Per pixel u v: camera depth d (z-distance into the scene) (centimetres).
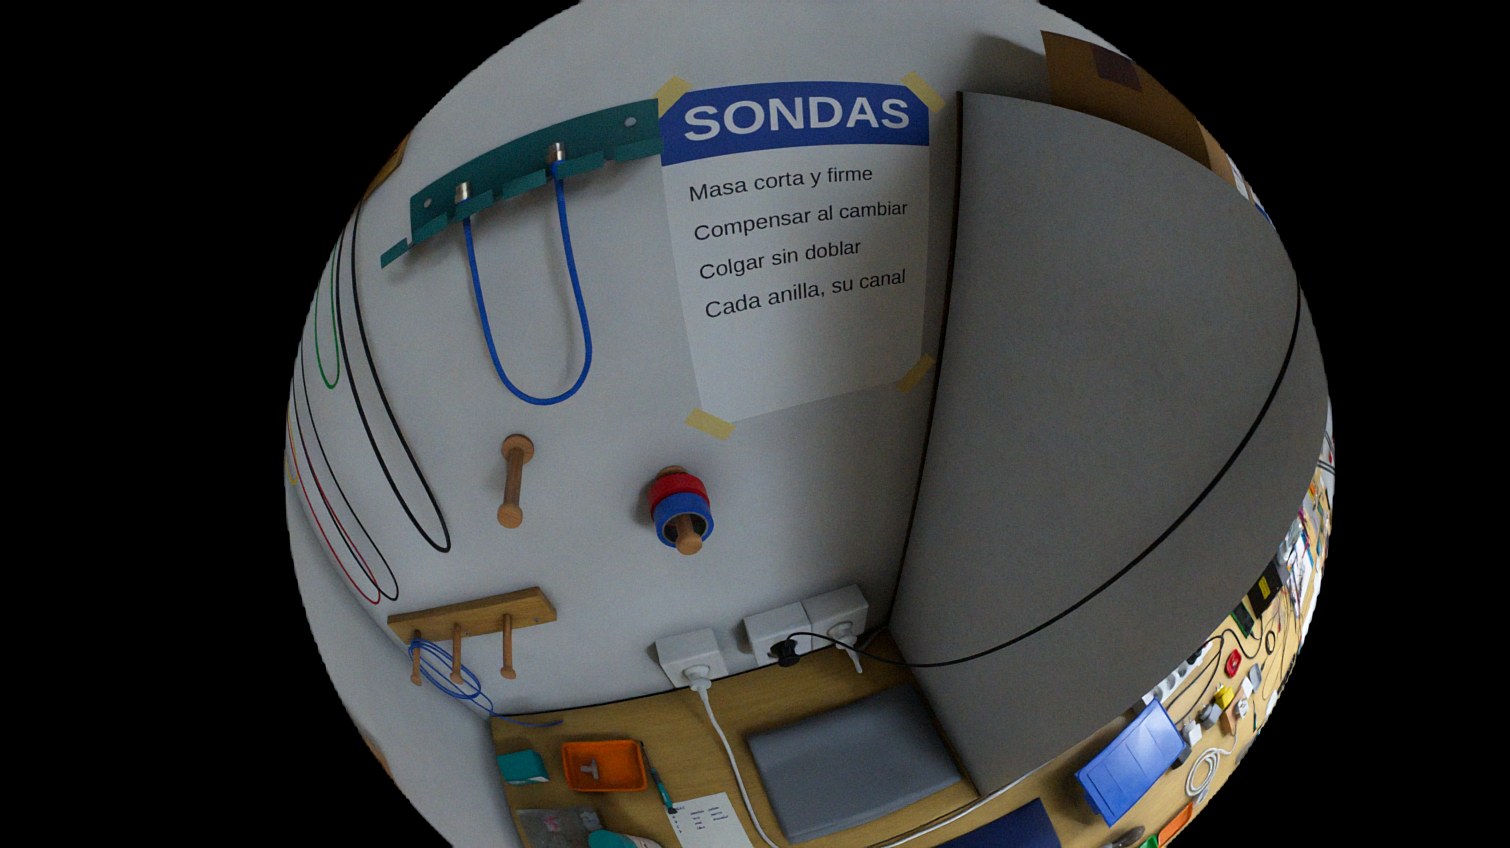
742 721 69.6
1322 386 7.9
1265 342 13.3
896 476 57.3
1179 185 14.8
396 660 42.5
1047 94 29.3
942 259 40.2
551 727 64.8
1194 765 46.1
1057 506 35.6
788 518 55.3
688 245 32.1
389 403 28.0
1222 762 40.9
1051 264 28.8
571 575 49.1
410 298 24.0
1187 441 21.6
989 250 34.7
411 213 19.1
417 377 28.4
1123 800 43.1
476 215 23.2
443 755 41.9
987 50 25.1
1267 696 46.0
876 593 74.1
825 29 22.2
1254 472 16.3
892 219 36.0
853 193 33.5
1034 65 26.4
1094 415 29.5
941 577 58.7
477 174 20.8
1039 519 38.2
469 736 54.9
